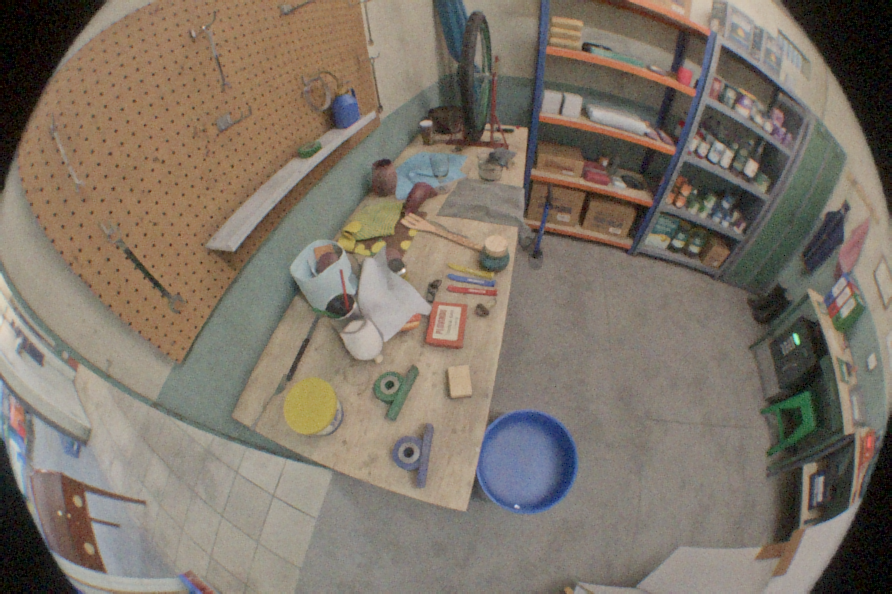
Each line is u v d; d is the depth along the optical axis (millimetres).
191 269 400
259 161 495
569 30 948
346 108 630
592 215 1905
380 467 501
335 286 667
